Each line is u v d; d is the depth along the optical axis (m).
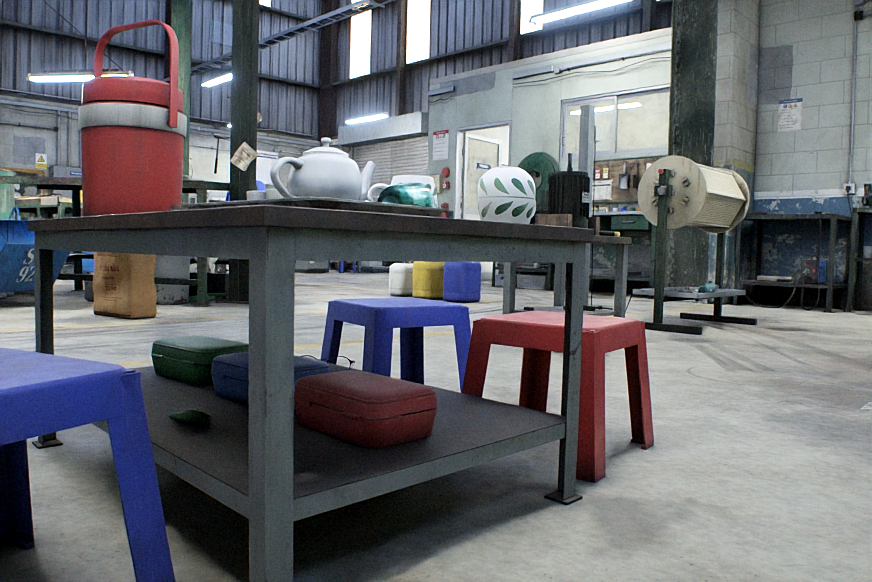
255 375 0.720
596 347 1.254
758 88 6.237
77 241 1.134
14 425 0.614
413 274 5.766
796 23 5.971
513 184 1.068
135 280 3.676
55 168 12.512
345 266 11.981
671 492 1.183
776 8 6.088
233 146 4.842
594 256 7.563
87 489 1.119
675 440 1.522
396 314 1.616
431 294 5.663
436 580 0.848
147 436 0.755
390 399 0.941
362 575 0.856
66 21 12.817
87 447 1.350
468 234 0.900
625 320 1.421
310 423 1.028
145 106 1.267
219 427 1.023
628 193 7.223
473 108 8.776
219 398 1.218
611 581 0.853
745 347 3.134
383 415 0.928
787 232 6.100
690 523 1.044
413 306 1.648
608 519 1.058
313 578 0.844
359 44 16.135
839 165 5.770
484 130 10.052
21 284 4.147
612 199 7.363
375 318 1.586
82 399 0.681
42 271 1.344
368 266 11.628
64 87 12.892
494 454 0.989
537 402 1.646
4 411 0.606
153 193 1.296
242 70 4.802
